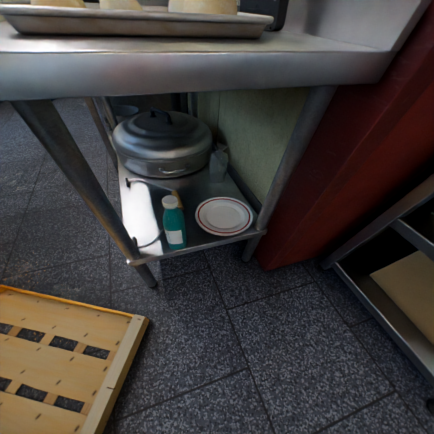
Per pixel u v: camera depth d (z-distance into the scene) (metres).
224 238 0.628
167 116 0.765
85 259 0.872
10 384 0.582
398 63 0.270
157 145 0.728
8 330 0.678
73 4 0.238
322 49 0.239
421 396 0.606
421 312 0.609
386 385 0.620
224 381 0.611
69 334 0.672
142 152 0.729
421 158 0.456
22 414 0.540
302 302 0.784
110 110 0.909
